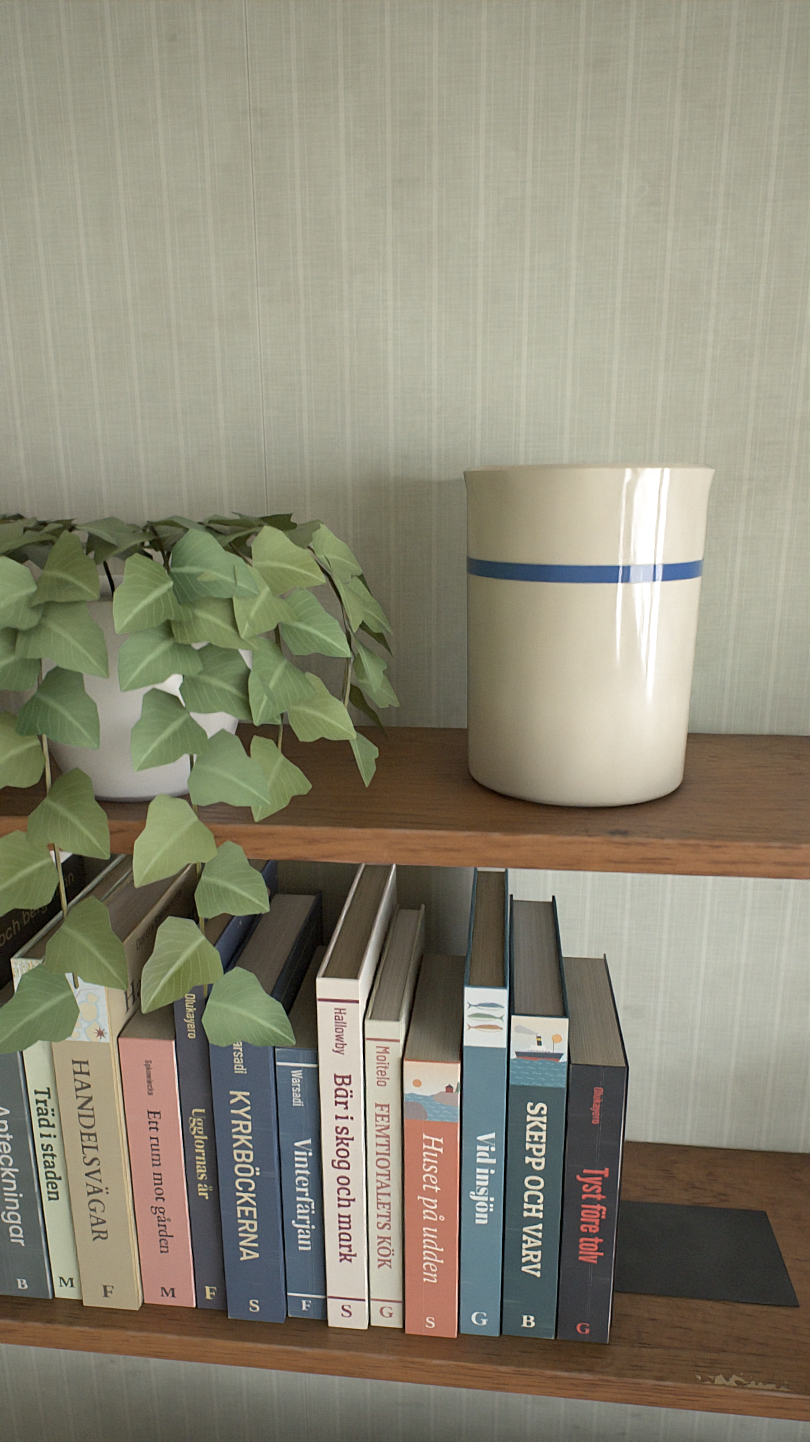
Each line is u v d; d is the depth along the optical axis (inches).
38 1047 19.23
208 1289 20.51
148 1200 20.05
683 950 24.31
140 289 21.42
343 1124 18.80
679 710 17.51
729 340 20.39
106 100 20.45
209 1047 18.62
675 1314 20.50
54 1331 20.32
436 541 22.21
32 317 21.84
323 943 23.92
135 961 20.01
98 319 21.69
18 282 21.67
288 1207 19.68
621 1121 18.31
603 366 20.80
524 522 16.26
